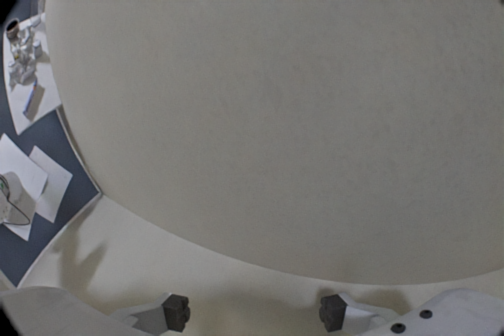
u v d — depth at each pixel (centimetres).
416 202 6.2
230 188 11.8
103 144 23.5
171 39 6.9
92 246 36.9
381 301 10.0
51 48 21.4
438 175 5.0
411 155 5.4
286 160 8.4
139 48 8.1
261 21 5.1
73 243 45.0
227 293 16.7
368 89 5.0
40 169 34.9
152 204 25.0
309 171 8.2
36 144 59.6
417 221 6.6
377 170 6.5
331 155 7.2
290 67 5.8
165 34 6.9
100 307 16.2
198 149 11.0
